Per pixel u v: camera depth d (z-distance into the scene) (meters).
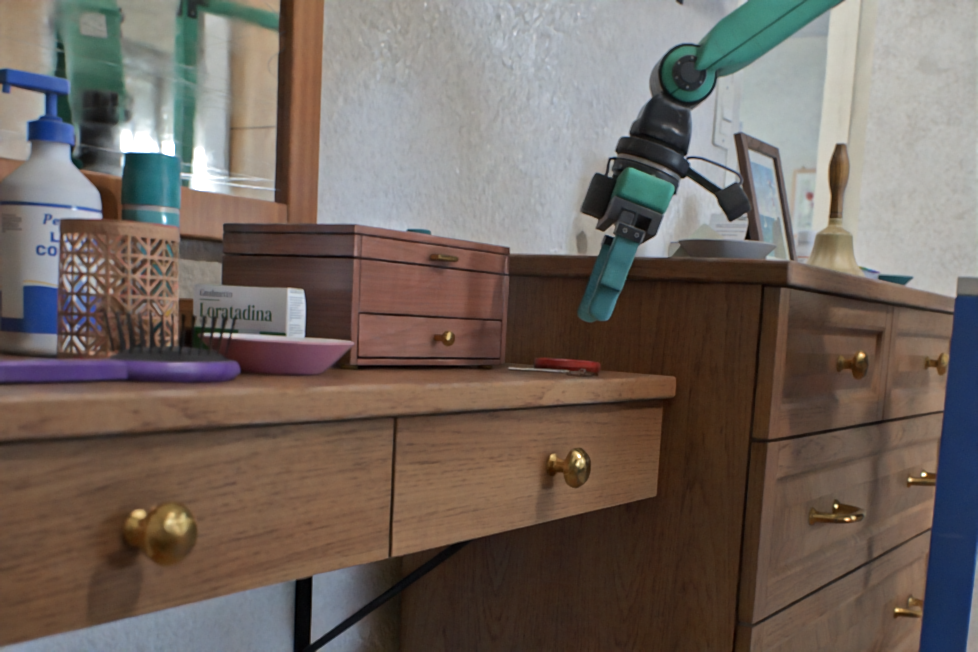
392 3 1.325
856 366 1.332
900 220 2.886
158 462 0.634
